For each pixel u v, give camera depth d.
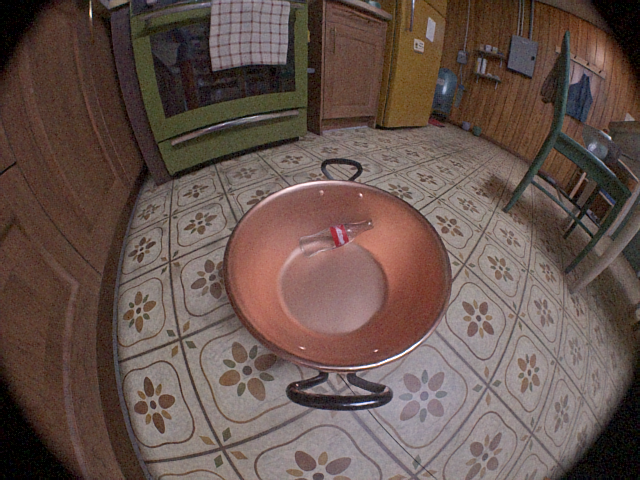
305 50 0.654
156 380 0.200
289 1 0.448
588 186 0.316
